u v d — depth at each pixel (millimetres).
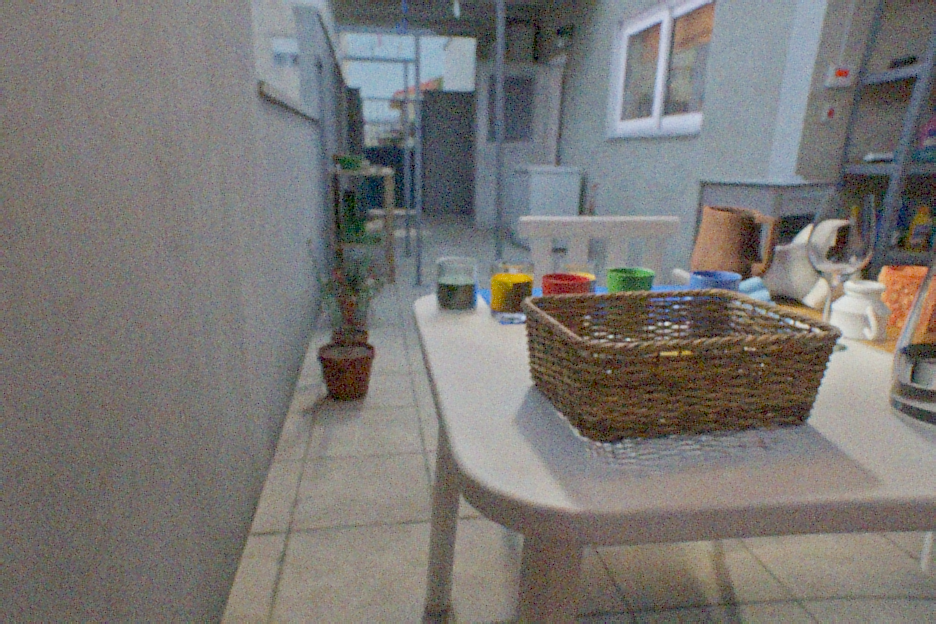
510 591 1474
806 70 3237
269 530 1692
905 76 2983
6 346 598
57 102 708
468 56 10246
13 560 614
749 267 1190
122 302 860
